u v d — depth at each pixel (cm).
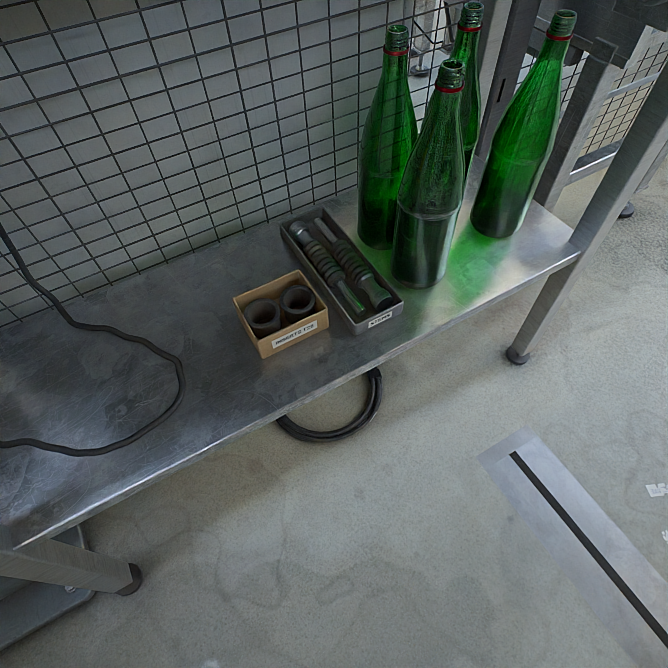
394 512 83.9
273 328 62.0
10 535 50.1
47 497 52.5
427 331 64.0
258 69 67.1
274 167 81.2
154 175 70.8
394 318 65.5
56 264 68.3
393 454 90.3
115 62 57.3
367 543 81.1
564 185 97.4
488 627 73.2
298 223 72.8
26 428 57.6
